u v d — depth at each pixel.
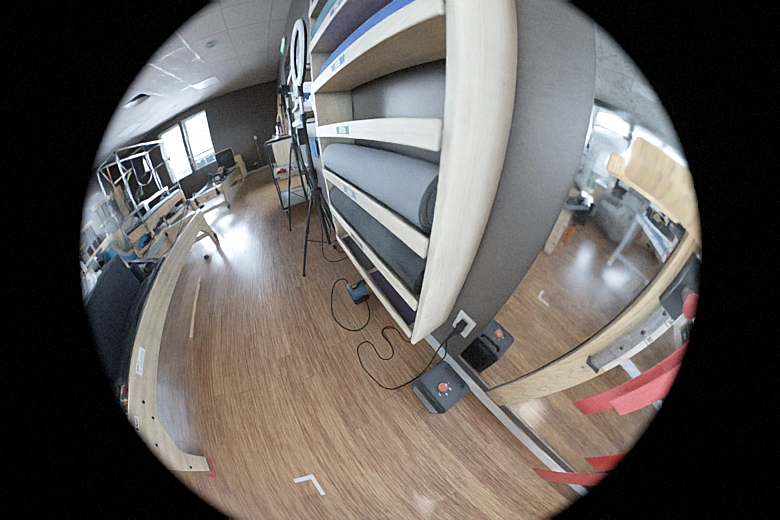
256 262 1.308
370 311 0.999
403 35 0.141
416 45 0.173
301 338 0.852
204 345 0.697
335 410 0.587
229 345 0.745
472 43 0.100
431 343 0.818
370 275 0.758
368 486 0.319
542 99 0.149
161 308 0.495
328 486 0.299
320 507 0.201
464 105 0.154
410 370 0.742
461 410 0.574
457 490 0.276
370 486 0.320
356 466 0.393
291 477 0.296
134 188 1.628
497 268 0.375
